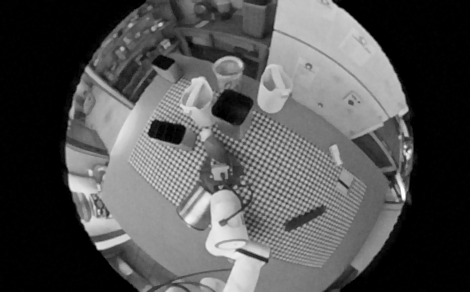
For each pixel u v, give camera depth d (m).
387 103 0.320
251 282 0.241
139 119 0.667
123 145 0.645
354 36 0.212
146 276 1.202
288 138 0.625
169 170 0.614
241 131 0.506
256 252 0.330
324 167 0.597
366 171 0.581
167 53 1.275
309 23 0.308
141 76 1.179
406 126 0.493
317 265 0.499
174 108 0.666
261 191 0.590
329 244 0.523
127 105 1.532
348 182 0.570
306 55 0.479
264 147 0.621
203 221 0.464
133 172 0.617
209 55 1.516
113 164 0.628
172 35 1.181
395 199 0.656
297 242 0.540
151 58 1.281
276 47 0.533
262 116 0.644
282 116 0.643
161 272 1.258
